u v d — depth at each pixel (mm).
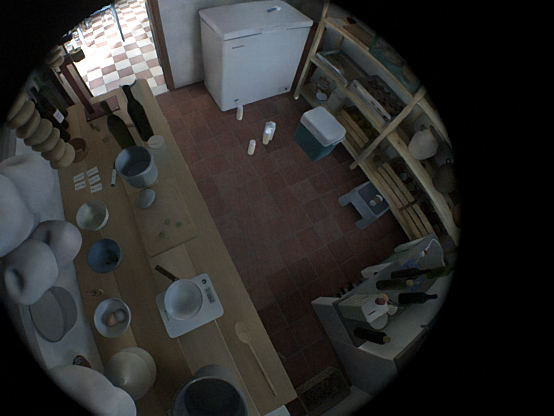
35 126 196
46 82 1127
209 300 765
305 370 1421
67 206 906
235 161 2028
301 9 1992
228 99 2070
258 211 1852
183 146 2084
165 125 1068
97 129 1036
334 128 1768
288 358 1454
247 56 1700
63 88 1082
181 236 840
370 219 1660
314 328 1526
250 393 671
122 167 909
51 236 172
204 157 2040
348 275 1666
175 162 990
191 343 729
